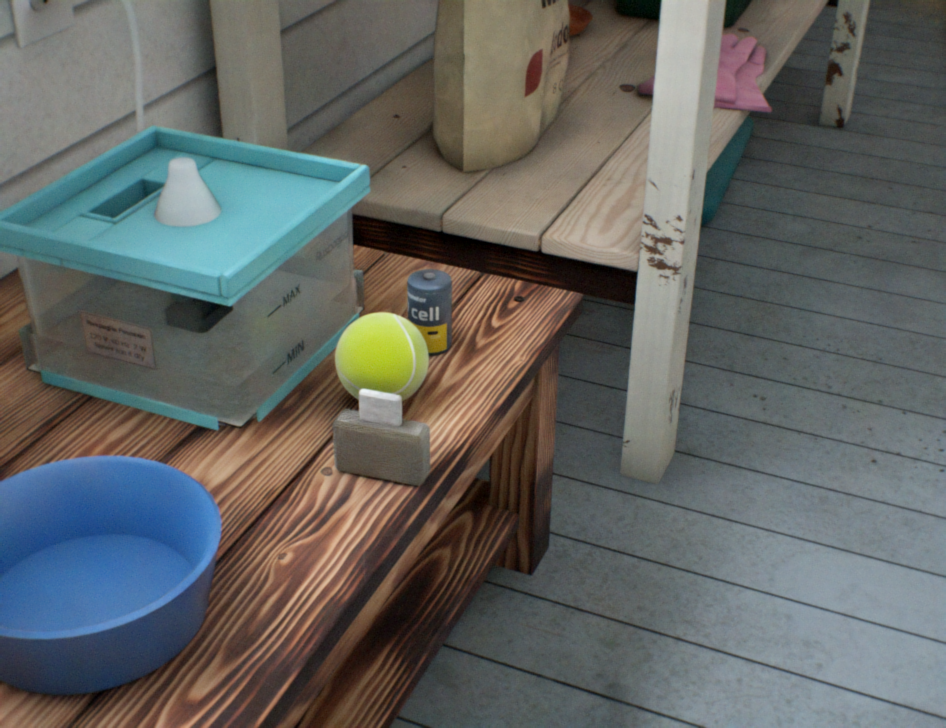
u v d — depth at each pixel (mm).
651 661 1093
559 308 1053
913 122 2144
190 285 840
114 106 1189
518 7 1268
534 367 992
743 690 1066
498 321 1034
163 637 690
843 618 1140
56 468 771
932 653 1105
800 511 1267
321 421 913
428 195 1285
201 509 749
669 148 1118
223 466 867
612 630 1124
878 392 1449
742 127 2042
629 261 1188
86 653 664
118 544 783
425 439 836
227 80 1270
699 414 1408
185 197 918
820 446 1360
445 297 965
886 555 1212
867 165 1990
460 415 921
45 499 773
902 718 1042
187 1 1256
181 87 1278
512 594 1162
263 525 815
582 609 1146
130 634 669
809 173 1962
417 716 1039
